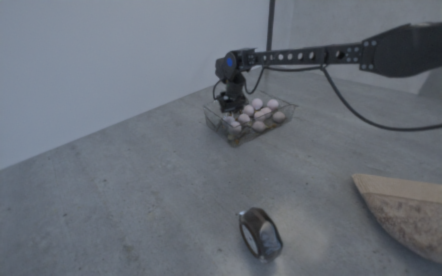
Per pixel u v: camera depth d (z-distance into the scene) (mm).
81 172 665
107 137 833
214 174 629
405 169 606
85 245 461
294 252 427
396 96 1023
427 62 239
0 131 660
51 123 751
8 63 615
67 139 809
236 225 485
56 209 548
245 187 580
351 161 646
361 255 415
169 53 984
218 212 517
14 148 702
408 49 249
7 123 665
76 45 717
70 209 545
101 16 736
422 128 305
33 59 652
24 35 616
